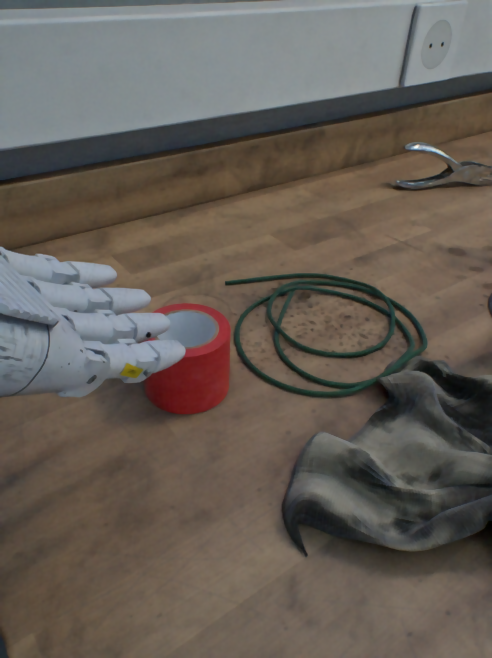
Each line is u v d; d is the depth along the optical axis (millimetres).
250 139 621
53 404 358
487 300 481
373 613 258
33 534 283
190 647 243
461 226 600
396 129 751
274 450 334
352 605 261
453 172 691
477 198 664
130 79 470
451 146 819
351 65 606
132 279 485
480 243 568
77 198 530
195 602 258
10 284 156
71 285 237
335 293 475
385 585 269
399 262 530
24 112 435
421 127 780
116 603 257
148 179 565
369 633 251
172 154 571
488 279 510
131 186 557
